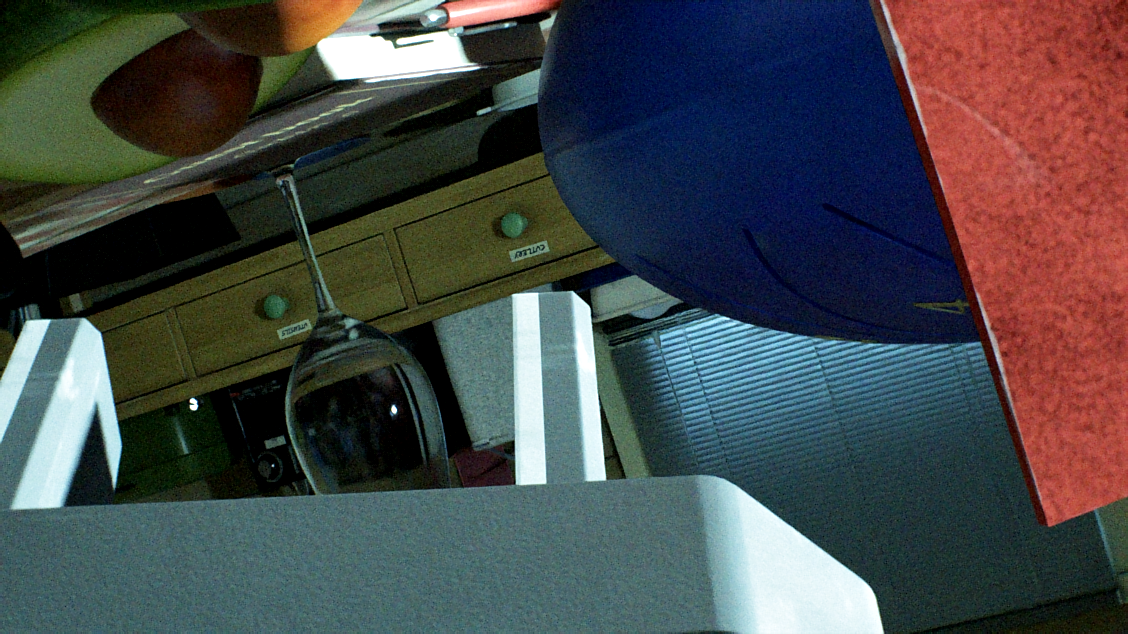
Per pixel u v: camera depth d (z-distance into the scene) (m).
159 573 0.190
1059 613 3.733
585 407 0.234
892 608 3.899
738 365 3.954
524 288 3.608
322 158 4.070
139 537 0.195
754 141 0.458
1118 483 0.311
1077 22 0.311
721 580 0.187
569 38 0.515
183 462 4.302
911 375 3.803
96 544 0.194
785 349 3.908
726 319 3.952
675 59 0.468
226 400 4.584
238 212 4.481
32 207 0.712
